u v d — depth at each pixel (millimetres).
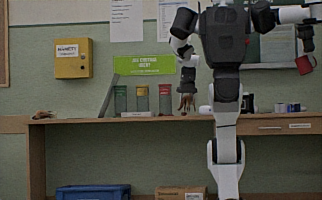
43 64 5914
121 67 5823
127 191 5667
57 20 5908
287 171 5634
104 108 5732
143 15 5815
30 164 5577
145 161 5784
